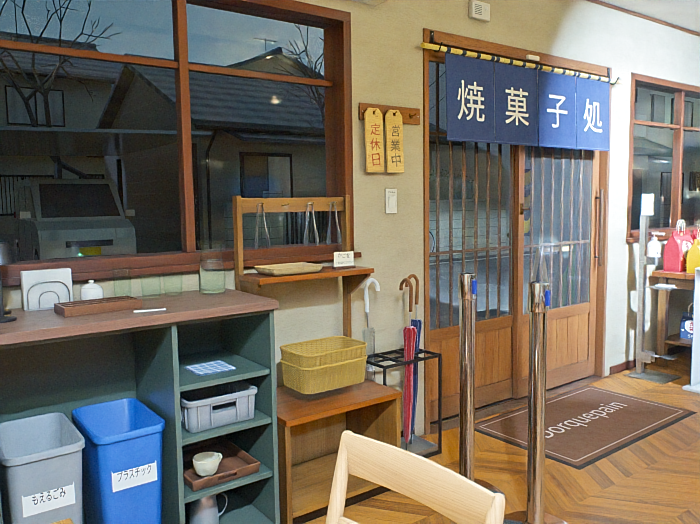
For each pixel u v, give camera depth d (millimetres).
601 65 4006
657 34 4415
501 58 3351
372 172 2953
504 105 3394
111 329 1827
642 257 4254
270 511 2282
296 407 2403
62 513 1850
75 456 1857
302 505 2369
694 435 3214
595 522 2366
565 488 2647
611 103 4125
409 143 3080
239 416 2181
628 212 4332
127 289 2298
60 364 2158
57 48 2154
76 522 1879
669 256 4466
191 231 2478
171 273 2394
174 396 1993
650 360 4249
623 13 4138
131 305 2010
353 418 2844
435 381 3439
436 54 3268
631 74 4239
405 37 3019
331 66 2883
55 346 2145
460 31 3240
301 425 2746
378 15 2911
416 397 3093
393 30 2971
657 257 4153
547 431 3282
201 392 2445
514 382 3813
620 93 4182
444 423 3429
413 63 3061
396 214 3061
